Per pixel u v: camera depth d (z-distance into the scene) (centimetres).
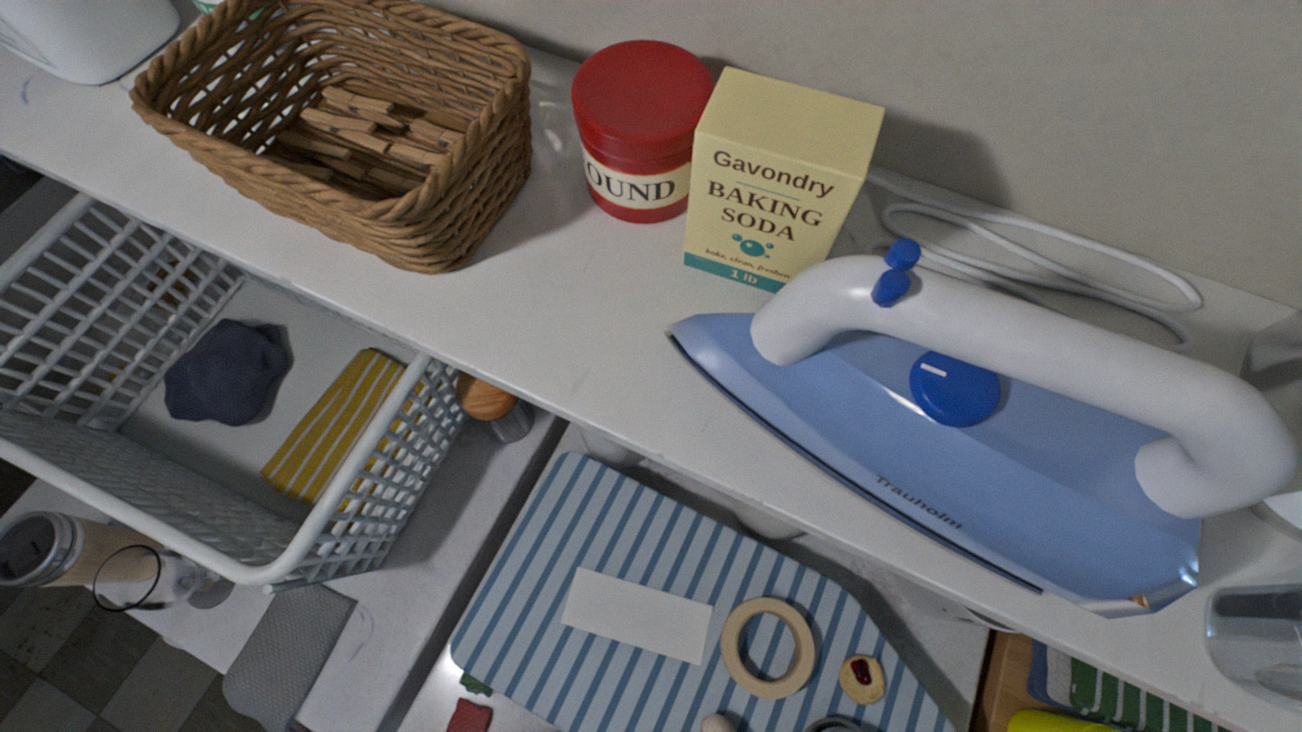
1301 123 29.2
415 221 32.1
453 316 37.5
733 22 38.2
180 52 35.4
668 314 37.5
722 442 34.0
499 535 88.7
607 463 85.3
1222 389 19.7
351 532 68.8
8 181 148.0
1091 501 25.1
